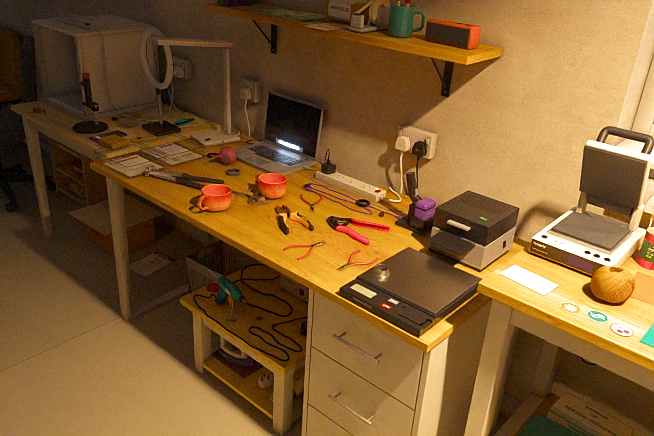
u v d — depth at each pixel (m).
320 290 1.672
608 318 1.324
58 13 3.685
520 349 2.164
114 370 2.403
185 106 3.093
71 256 3.161
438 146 2.140
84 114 2.833
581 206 1.674
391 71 2.179
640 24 1.606
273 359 1.994
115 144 2.508
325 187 2.280
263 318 2.194
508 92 1.906
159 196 2.138
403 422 1.664
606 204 1.631
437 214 1.824
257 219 2.017
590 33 1.694
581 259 1.474
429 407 1.641
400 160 2.208
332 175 2.323
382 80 2.218
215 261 2.876
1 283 2.906
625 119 1.764
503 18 1.847
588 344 1.332
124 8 3.197
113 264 3.112
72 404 2.230
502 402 2.275
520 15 1.810
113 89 2.895
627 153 1.485
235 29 2.668
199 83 2.957
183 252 3.258
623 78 1.672
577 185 1.847
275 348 2.045
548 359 1.969
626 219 1.780
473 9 1.902
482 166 2.046
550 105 1.829
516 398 2.241
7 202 3.684
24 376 2.348
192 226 3.369
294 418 2.180
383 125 2.276
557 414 1.873
